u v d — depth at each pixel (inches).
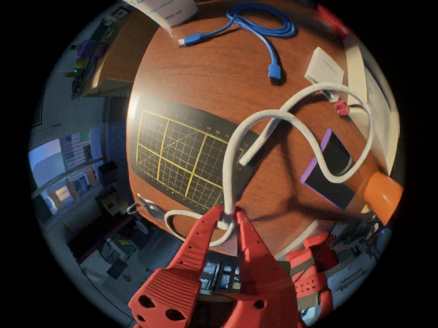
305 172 3.62
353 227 3.56
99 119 39.62
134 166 5.91
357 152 2.51
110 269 38.89
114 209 51.78
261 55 2.69
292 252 5.17
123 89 12.00
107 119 43.96
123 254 73.48
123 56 5.64
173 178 5.34
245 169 4.34
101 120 41.60
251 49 2.66
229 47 2.80
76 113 19.77
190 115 4.09
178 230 7.29
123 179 56.10
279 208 4.70
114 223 52.43
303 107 3.05
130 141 5.47
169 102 4.07
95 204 45.96
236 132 2.85
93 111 32.33
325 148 2.90
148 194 6.60
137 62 8.37
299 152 3.67
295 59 2.31
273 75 2.76
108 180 48.97
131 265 68.39
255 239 1.99
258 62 2.86
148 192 6.52
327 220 4.22
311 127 3.20
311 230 4.24
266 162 4.15
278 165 4.07
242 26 2.06
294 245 4.96
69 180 22.34
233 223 5.26
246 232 2.19
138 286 44.98
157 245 45.70
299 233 5.01
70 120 16.89
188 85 3.77
